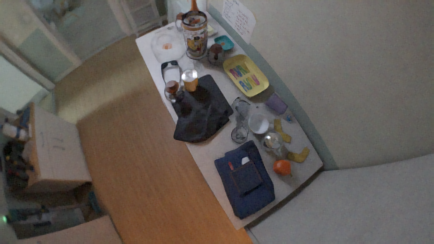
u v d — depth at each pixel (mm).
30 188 763
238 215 639
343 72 433
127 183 1511
